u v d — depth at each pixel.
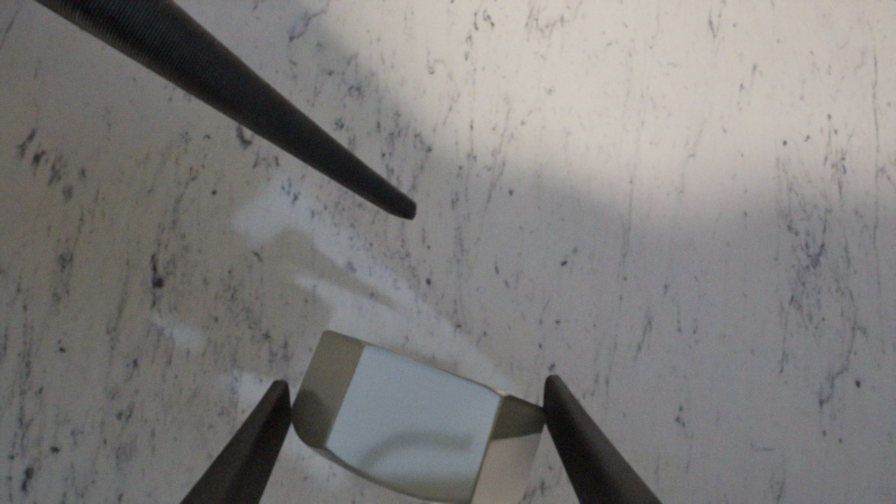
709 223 0.250
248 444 0.087
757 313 0.244
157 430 0.210
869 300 0.251
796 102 0.268
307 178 0.236
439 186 0.241
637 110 0.258
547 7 0.264
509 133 0.249
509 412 0.093
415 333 0.227
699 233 0.249
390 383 0.090
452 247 0.236
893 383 0.244
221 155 0.234
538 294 0.236
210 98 0.072
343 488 0.213
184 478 0.208
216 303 0.222
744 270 0.248
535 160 0.248
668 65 0.264
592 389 0.230
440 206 0.239
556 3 0.265
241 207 0.230
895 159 0.267
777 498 0.229
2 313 0.213
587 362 0.232
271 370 0.219
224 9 0.247
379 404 0.089
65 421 0.208
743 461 0.231
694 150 0.257
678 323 0.240
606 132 0.254
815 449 0.235
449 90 0.250
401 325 0.227
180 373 0.215
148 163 0.230
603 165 0.251
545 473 0.222
